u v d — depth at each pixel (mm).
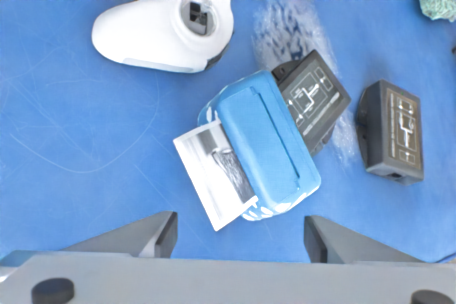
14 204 283
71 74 323
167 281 67
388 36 529
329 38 477
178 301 61
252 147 276
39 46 317
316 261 125
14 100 299
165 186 336
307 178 291
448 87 558
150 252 115
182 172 346
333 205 414
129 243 111
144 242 112
